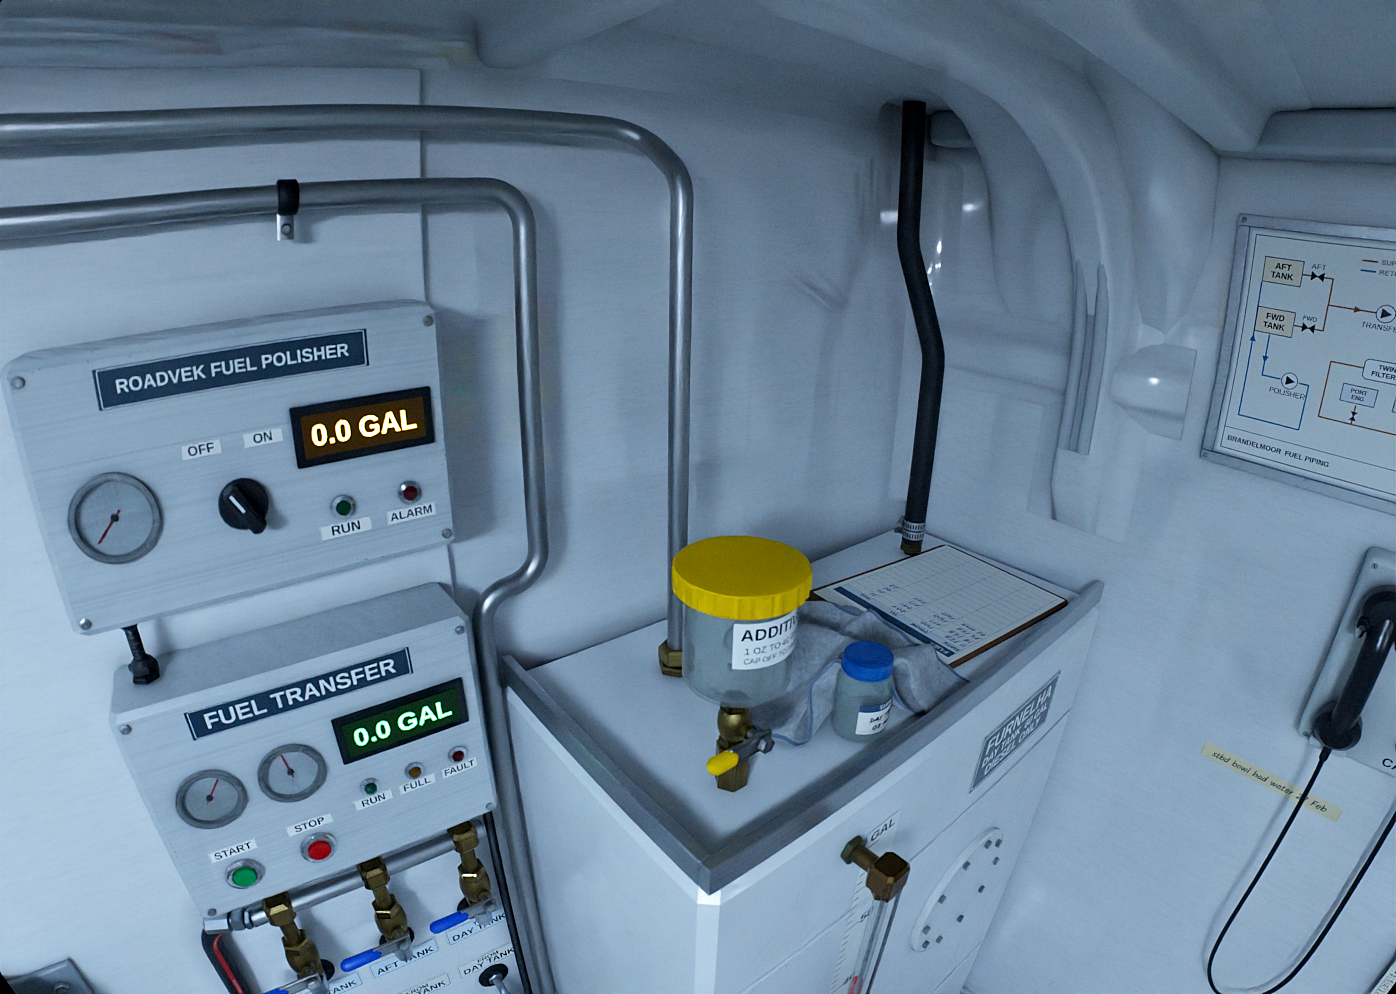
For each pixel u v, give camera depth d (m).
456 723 0.626
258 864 0.525
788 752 0.637
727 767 0.521
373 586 0.632
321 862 0.570
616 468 0.790
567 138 0.640
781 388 0.920
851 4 0.395
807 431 0.976
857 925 0.676
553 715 0.637
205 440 0.433
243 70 0.436
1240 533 0.757
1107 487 0.891
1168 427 0.811
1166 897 0.887
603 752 0.591
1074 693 0.941
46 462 0.364
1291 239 0.638
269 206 0.448
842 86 0.805
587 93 0.637
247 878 0.516
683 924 0.515
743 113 0.759
